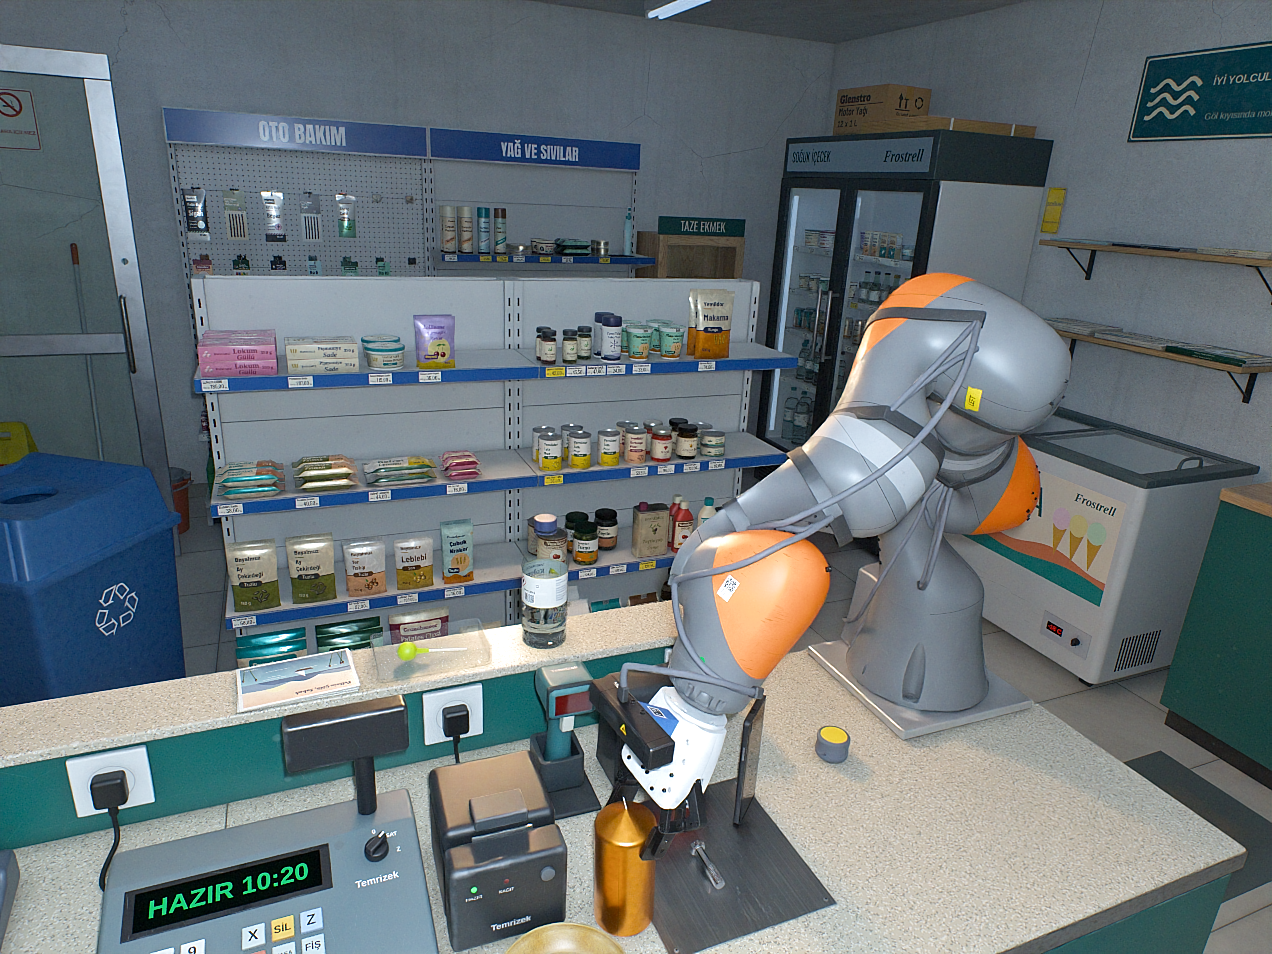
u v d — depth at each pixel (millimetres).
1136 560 2878
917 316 930
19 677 2156
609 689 884
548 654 1222
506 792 946
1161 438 3298
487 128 4436
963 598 1326
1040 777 1229
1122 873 1058
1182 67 3166
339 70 4080
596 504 3041
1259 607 2529
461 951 903
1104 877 1050
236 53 3893
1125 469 2872
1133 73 3353
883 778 1209
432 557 2564
